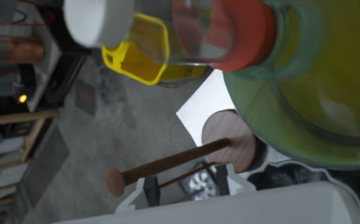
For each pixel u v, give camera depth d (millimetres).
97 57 2493
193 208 190
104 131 2539
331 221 160
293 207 175
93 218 201
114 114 2428
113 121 2446
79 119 2766
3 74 2384
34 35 2518
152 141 2175
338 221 158
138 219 191
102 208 2670
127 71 1632
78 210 2941
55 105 2850
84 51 2473
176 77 1619
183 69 1617
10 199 4010
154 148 2169
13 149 3208
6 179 3501
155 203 237
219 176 228
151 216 191
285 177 644
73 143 2875
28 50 2327
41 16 2422
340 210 163
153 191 233
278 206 178
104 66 2446
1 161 3296
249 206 182
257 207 180
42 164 3341
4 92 2437
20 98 2551
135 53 1877
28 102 2719
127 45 1585
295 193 185
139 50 1894
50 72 2430
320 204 173
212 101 755
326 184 186
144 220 189
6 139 3092
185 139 1970
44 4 2604
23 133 3076
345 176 577
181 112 825
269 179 655
